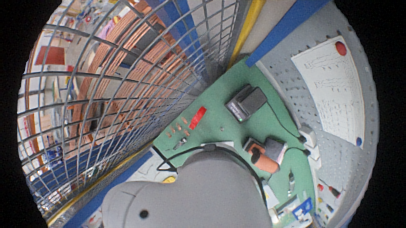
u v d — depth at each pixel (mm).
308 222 488
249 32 323
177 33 275
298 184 583
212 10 368
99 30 556
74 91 1497
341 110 115
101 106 1649
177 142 639
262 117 545
